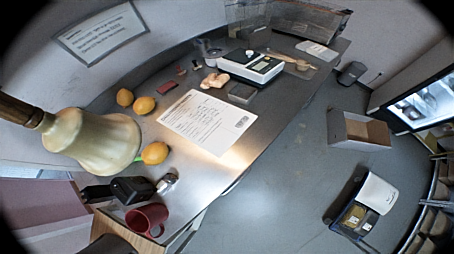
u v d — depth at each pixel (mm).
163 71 549
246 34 536
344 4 650
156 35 402
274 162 1190
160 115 450
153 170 375
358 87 1500
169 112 450
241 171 364
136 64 452
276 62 416
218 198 1092
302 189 1078
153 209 282
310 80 481
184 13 383
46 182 785
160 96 485
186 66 549
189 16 412
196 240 935
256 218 1005
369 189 782
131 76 465
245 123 417
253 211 1032
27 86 163
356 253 724
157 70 544
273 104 441
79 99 353
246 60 409
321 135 1261
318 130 1283
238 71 435
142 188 297
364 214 765
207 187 351
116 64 383
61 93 278
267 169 1170
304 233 909
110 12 202
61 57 203
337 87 1500
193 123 427
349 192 1018
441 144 956
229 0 434
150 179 365
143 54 437
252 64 415
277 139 1272
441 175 728
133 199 265
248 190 1108
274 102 444
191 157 386
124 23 268
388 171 1041
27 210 391
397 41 647
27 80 154
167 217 313
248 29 511
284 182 1115
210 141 401
